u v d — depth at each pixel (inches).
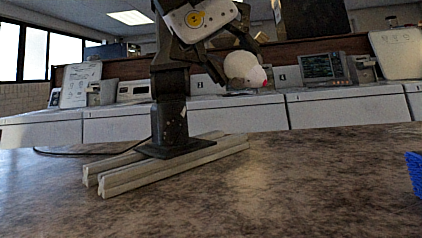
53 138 73.46
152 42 276.36
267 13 234.80
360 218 11.92
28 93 149.54
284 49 94.80
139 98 92.90
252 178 17.52
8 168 25.44
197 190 16.48
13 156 30.16
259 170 18.81
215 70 14.72
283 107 66.81
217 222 12.69
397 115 62.77
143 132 69.76
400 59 84.07
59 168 23.86
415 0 239.15
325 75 75.30
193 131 68.56
